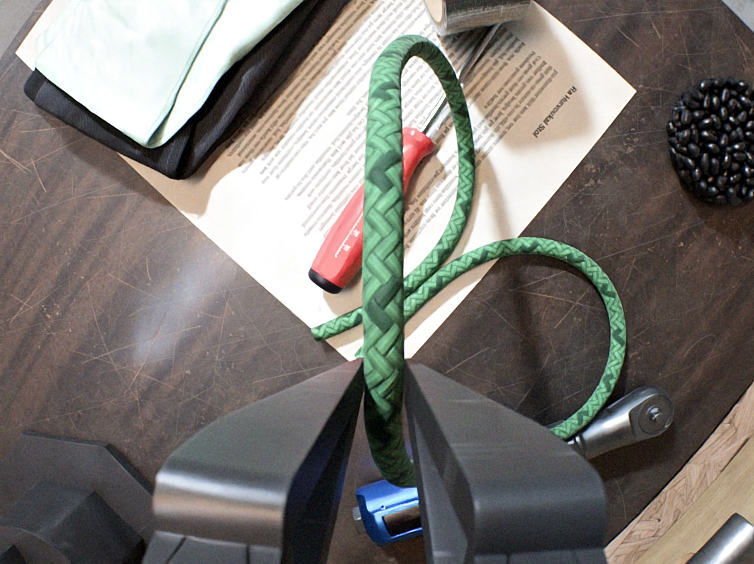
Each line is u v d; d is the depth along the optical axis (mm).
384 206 128
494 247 321
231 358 351
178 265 348
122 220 349
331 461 115
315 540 99
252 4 298
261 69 303
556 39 315
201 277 348
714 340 323
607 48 313
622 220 322
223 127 317
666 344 326
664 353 327
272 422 91
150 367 356
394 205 129
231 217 342
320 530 101
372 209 129
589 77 316
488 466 74
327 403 103
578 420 300
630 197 320
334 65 329
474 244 331
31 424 371
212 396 354
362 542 355
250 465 73
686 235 319
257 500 68
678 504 312
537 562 64
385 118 141
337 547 357
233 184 340
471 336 336
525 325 333
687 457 331
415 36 213
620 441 301
